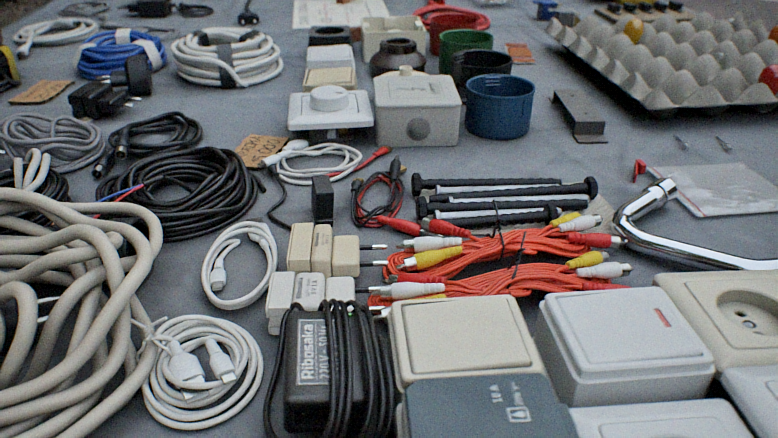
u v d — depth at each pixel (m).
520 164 0.550
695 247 0.403
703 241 0.442
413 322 0.314
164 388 0.312
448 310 0.320
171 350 0.327
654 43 0.764
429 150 0.574
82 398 0.294
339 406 0.274
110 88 0.659
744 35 0.773
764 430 0.256
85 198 0.501
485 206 0.463
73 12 1.038
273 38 0.907
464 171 0.538
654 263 0.420
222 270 0.405
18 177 0.466
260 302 0.387
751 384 0.274
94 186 0.518
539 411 0.254
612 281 0.403
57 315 0.303
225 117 0.649
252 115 0.652
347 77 0.656
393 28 0.853
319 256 0.380
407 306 0.325
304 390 0.280
